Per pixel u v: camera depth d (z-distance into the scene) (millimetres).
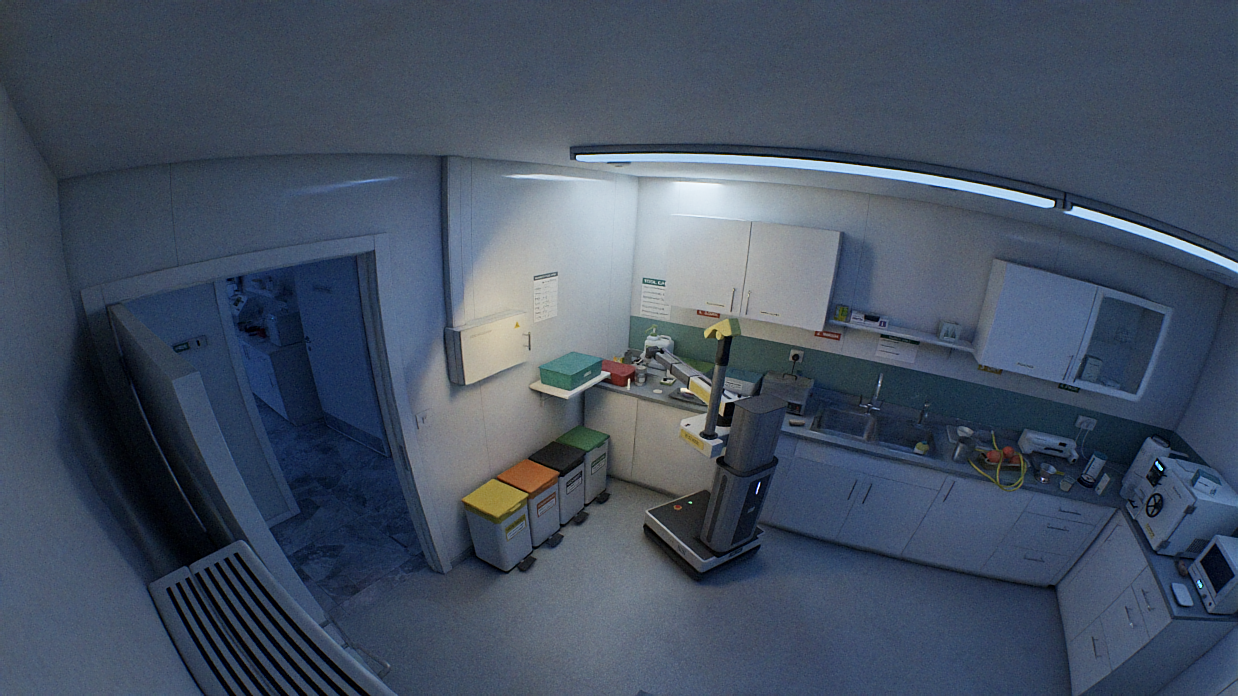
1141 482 1365
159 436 784
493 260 2099
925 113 532
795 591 2238
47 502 163
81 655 87
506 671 1693
